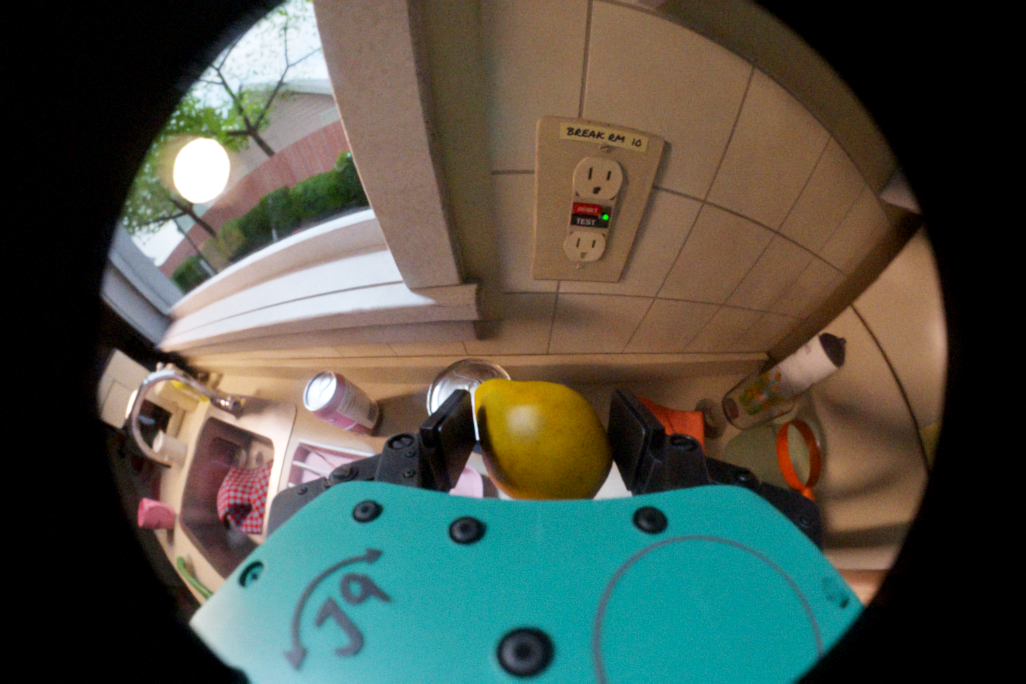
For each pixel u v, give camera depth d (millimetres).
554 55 54
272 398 312
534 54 54
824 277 135
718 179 98
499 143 98
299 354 284
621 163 103
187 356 267
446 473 74
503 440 87
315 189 2340
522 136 95
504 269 182
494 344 277
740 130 63
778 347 292
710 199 112
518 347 283
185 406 230
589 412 93
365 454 198
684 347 286
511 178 118
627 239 152
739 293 188
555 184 120
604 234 151
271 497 208
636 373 317
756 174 83
